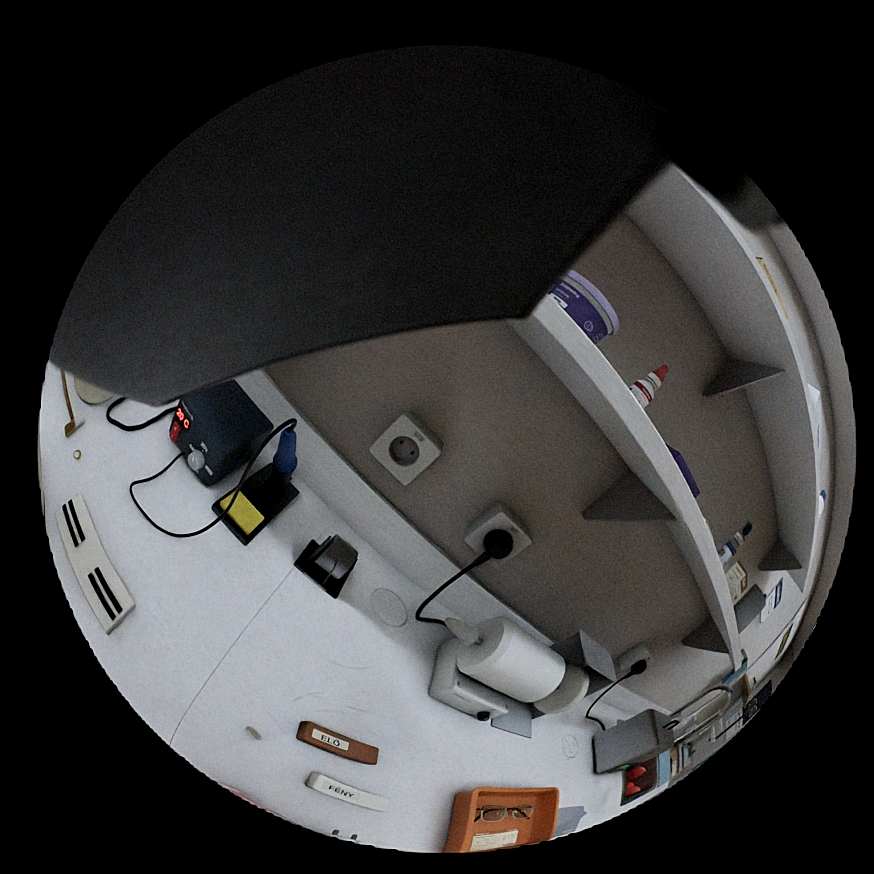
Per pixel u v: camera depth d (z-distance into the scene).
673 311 0.378
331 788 0.131
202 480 0.337
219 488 0.355
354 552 0.398
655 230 0.310
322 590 0.384
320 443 0.486
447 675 0.371
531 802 0.213
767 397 0.311
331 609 0.371
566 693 0.376
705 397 0.406
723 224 0.164
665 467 0.250
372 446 0.447
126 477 0.223
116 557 0.159
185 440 0.315
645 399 0.299
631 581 0.511
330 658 0.309
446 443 0.478
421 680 0.375
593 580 0.517
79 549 0.099
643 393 0.298
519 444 0.467
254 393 0.477
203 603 0.232
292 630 0.301
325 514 0.498
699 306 0.365
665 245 0.320
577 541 0.498
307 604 0.348
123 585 0.142
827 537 0.390
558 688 0.396
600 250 0.371
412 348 0.446
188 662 0.163
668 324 0.386
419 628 0.461
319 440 0.485
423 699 0.346
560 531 0.497
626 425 0.245
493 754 0.310
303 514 0.458
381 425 0.482
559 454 0.463
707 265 0.264
